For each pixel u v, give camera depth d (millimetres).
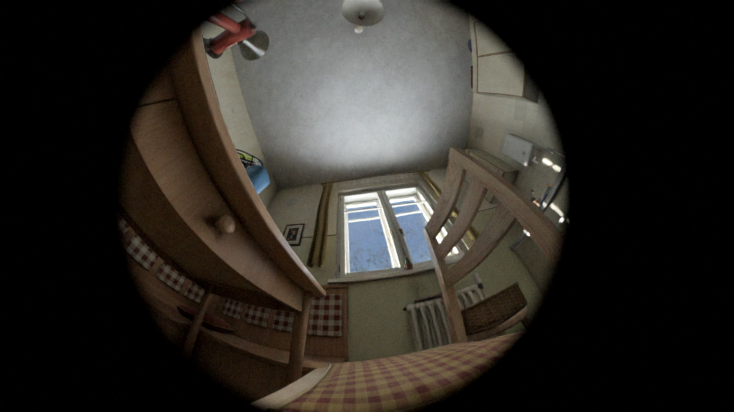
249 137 1670
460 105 1471
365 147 1968
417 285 850
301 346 332
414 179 1972
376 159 2077
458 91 1353
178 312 414
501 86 690
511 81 555
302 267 396
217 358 273
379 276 942
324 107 1634
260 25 868
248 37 172
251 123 1696
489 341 82
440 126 1707
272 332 666
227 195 221
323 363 366
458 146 1862
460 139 1788
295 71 1329
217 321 509
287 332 672
